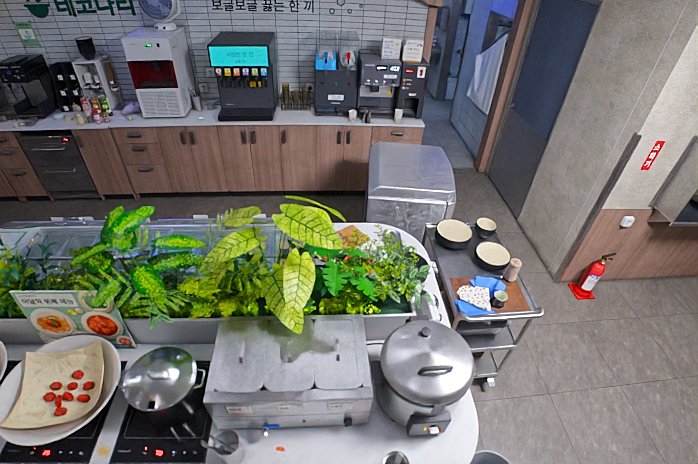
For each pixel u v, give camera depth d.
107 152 3.482
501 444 2.217
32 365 1.378
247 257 1.564
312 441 1.354
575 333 2.904
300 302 1.320
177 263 1.484
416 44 3.345
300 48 3.627
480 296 1.991
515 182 4.045
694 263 3.367
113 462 1.231
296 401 1.228
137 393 1.264
